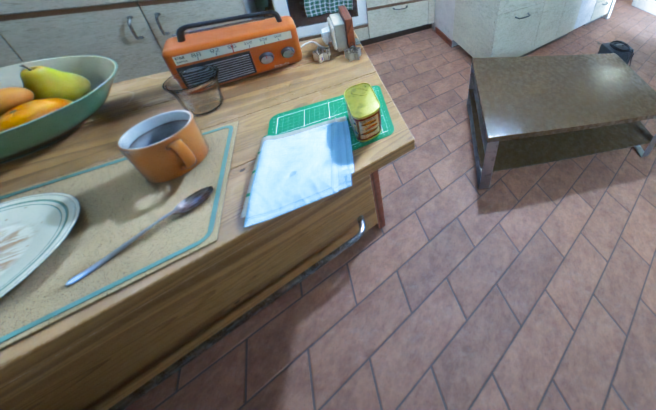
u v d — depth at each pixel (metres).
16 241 0.288
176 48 0.493
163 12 1.251
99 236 0.312
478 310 0.858
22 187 0.343
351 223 0.896
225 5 1.416
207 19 1.383
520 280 0.949
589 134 1.493
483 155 1.273
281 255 0.730
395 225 1.058
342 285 0.862
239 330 0.731
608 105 1.372
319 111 0.555
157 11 1.234
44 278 0.272
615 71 1.693
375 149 0.499
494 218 1.141
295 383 0.665
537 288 0.934
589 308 0.899
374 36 2.190
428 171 1.299
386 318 0.807
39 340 0.237
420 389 0.690
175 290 0.552
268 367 0.681
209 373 0.655
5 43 0.962
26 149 0.362
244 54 0.577
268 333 0.736
